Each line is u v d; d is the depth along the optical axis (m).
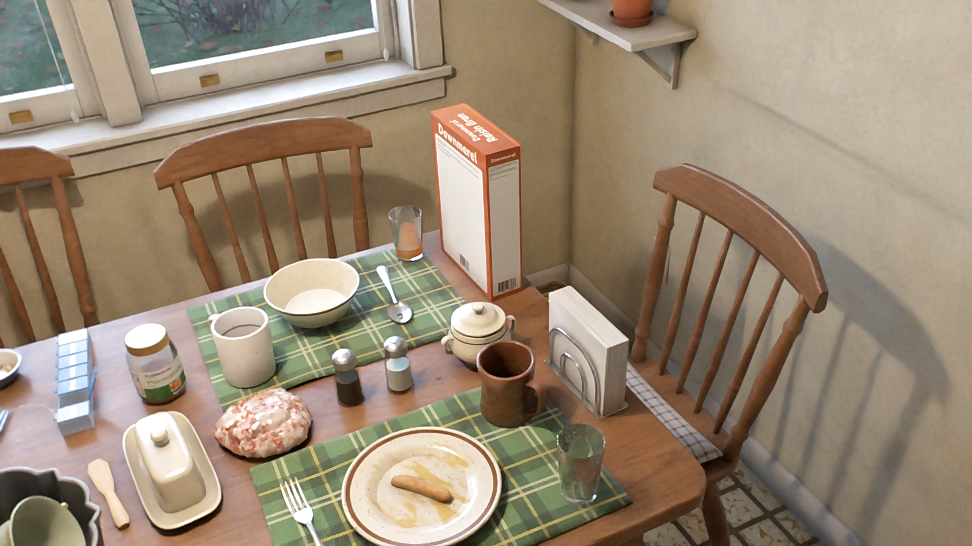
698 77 1.873
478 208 1.371
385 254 1.572
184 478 1.085
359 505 1.073
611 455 1.151
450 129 1.373
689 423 1.617
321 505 1.097
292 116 2.045
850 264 1.618
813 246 1.695
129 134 1.887
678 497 1.089
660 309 2.293
